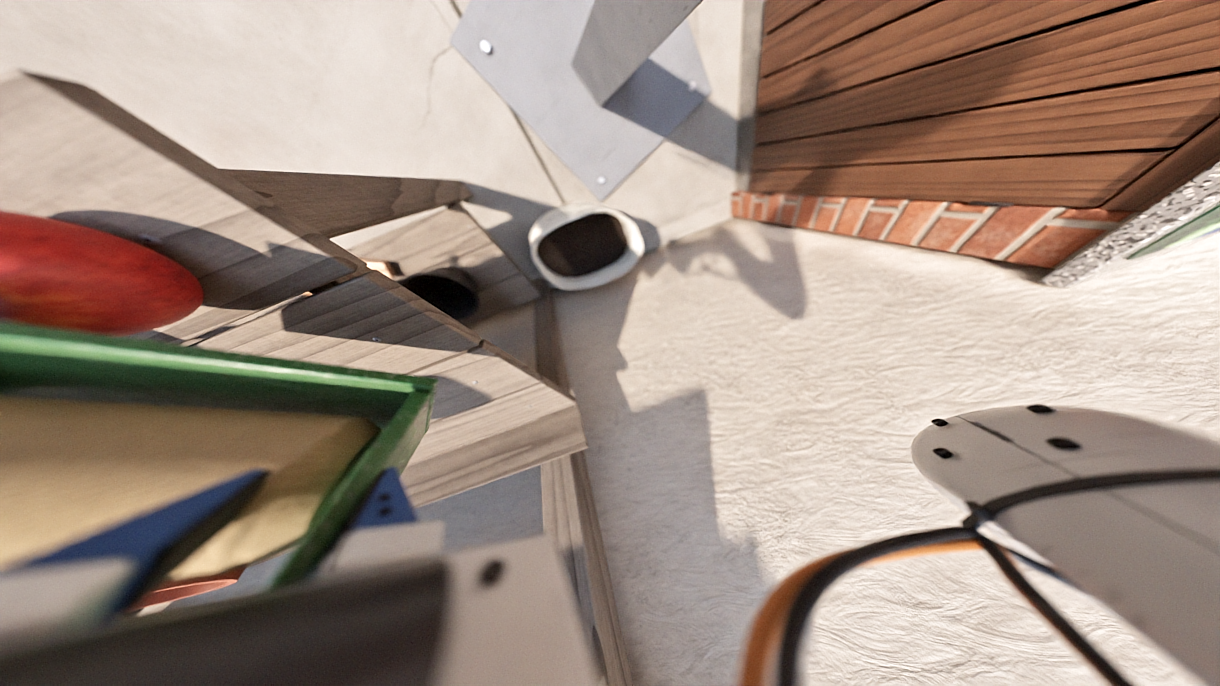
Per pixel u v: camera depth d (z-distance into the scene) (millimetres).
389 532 63
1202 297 293
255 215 120
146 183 103
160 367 83
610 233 658
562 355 560
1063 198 324
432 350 217
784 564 237
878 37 385
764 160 679
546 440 346
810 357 397
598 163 684
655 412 410
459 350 225
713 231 920
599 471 364
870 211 524
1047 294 354
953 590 198
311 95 482
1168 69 239
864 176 500
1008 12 289
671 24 291
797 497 272
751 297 558
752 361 426
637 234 616
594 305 771
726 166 791
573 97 570
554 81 543
